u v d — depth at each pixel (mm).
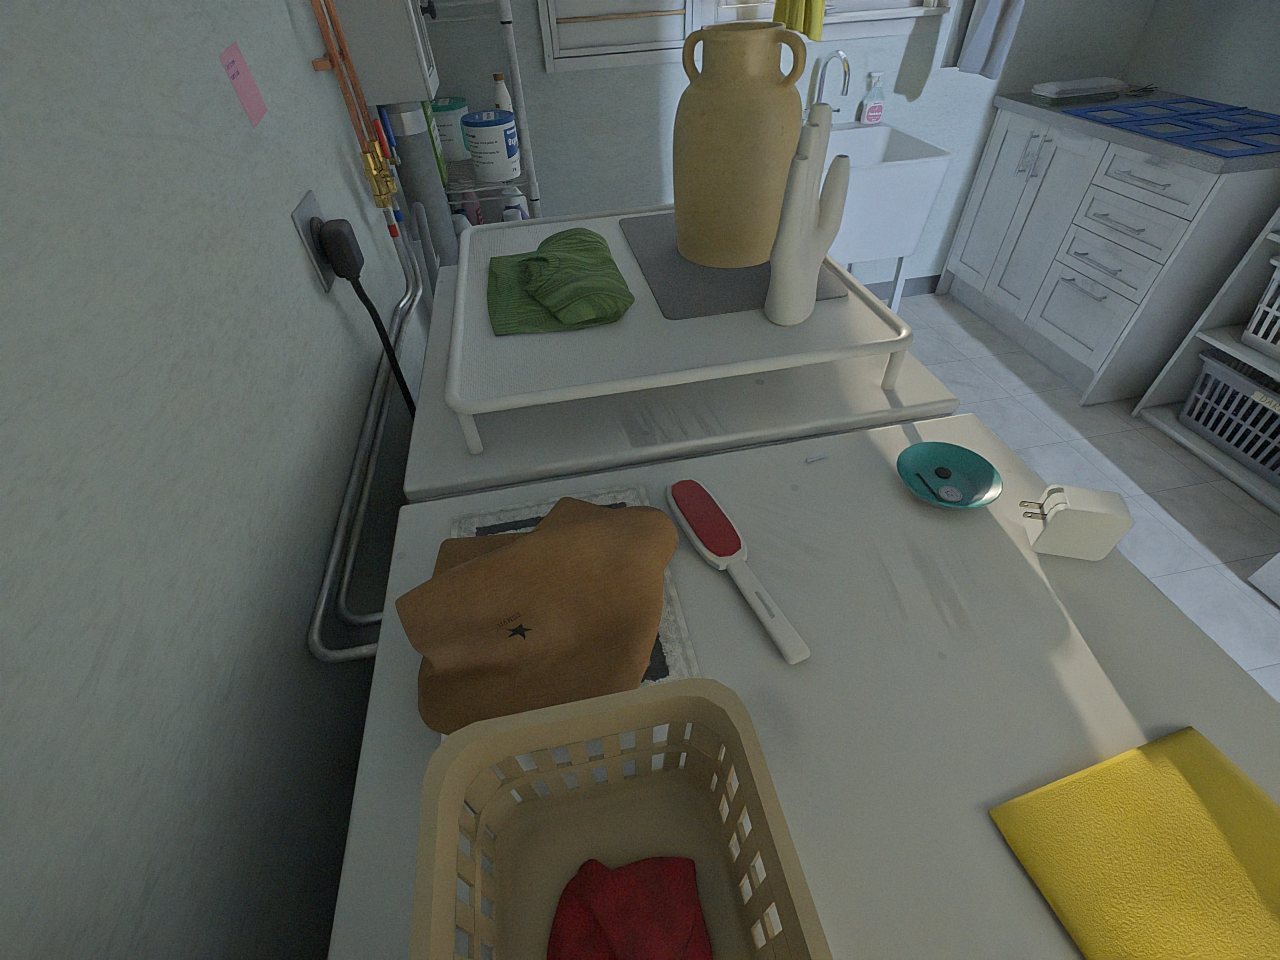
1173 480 1968
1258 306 1819
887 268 2899
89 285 416
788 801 418
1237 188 1720
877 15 2103
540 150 2239
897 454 688
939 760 434
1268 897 356
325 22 944
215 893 440
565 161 2282
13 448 339
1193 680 470
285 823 543
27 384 354
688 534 594
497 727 348
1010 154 2428
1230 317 1939
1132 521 518
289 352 711
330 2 996
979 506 587
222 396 555
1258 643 1519
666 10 1996
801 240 688
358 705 740
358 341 969
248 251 651
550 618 502
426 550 611
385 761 452
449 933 294
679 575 572
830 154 2334
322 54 1030
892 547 585
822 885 380
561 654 506
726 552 565
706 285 867
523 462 709
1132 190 1954
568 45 2024
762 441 742
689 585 562
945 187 2662
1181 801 396
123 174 470
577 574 515
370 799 432
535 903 377
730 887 376
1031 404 2311
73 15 444
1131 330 2044
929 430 718
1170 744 427
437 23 1921
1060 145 2188
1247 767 421
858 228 2097
